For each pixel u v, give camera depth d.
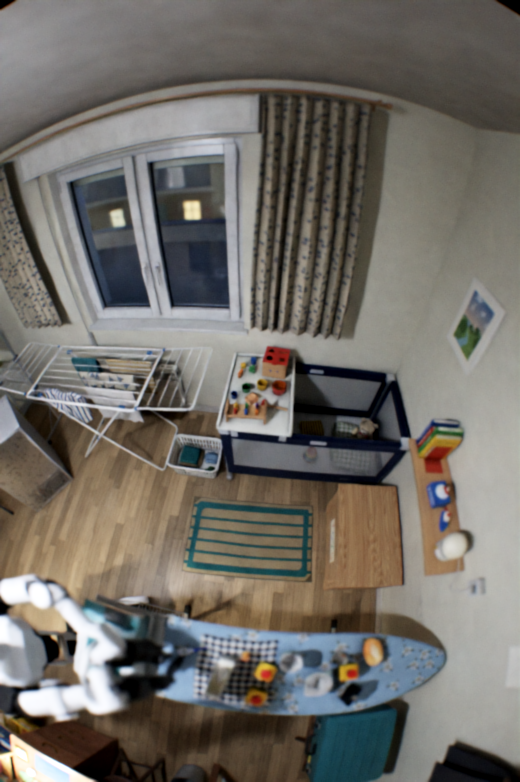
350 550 1.497
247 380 1.893
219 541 1.932
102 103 0.712
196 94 0.690
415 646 0.781
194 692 0.695
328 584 1.592
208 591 1.696
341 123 0.762
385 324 1.717
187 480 2.242
